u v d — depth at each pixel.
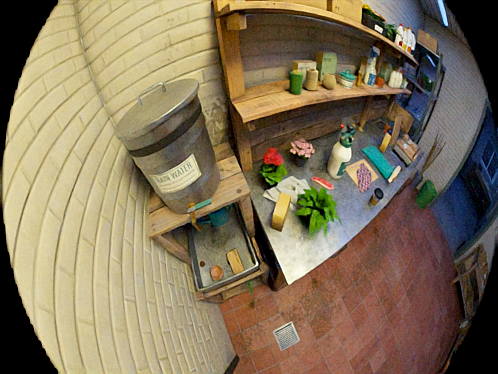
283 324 1.125
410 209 1.505
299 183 0.835
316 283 1.297
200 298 0.768
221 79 0.613
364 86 0.699
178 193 0.501
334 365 0.790
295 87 0.559
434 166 1.202
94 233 0.275
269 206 0.803
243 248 0.937
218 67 0.567
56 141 0.153
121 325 0.233
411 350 0.473
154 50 0.401
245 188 0.641
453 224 1.029
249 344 1.043
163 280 0.583
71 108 0.205
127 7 0.218
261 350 1.002
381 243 1.373
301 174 0.902
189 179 0.489
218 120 0.747
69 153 0.211
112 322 0.208
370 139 1.055
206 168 0.540
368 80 0.682
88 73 0.268
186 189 0.506
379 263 1.253
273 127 0.871
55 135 0.146
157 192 0.518
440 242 1.034
